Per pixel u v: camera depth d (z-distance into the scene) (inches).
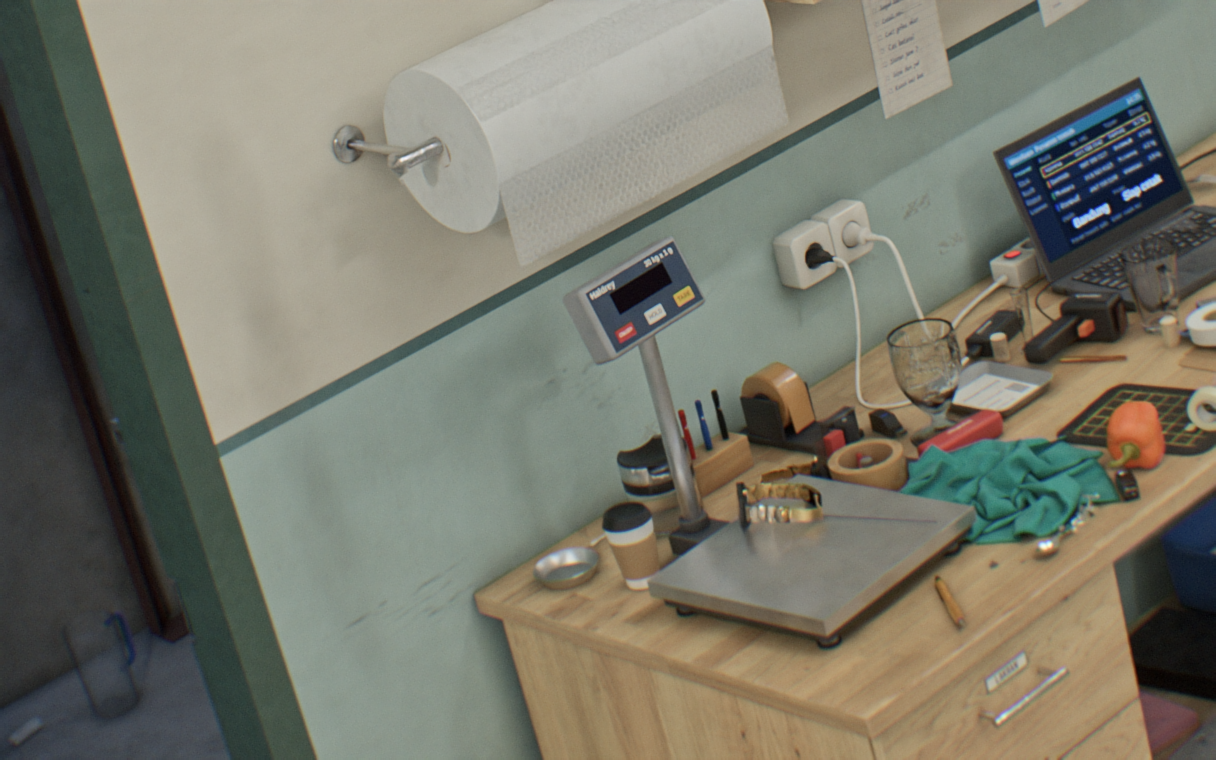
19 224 224.22
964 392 160.77
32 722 221.95
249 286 142.25
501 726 153.84
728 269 162.99
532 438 154.35
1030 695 135.79
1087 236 173.45
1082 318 163.06
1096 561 139.94
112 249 137.08
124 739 217.34
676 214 160.26
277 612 144.11
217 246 140.93
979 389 160.66
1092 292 163.95
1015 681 137.24
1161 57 186.97
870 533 142.96
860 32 168.90
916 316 173.13
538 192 142.21
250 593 143.00
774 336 165.57
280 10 142.72
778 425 159.63
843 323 169.14
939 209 173.97
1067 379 159.64
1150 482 145.27
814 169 166.99
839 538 143.27
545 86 141.21
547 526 155.30
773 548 143.99
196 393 140.49
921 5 172.04
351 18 145.51
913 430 158.29
